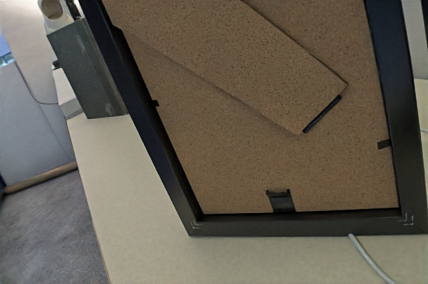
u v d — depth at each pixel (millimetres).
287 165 246
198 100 245
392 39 173
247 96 225
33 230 2062
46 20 1342
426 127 328
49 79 2693
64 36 688
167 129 268
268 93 218
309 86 207
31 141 2773
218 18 204
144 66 247
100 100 734
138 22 224
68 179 2582
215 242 292
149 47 238
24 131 2733
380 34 174
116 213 387
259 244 273
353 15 182
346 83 199
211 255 280
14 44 2528
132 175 458
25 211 2345
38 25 2565
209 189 284
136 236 336
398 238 229
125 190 428
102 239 351
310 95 210
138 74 254
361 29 184
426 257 208
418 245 218
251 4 199
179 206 294
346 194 240
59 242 1844
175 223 334
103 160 540
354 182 233
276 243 267
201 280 259
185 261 283
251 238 282
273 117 226
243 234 284
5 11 2447
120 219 373
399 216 224
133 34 229
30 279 1628
